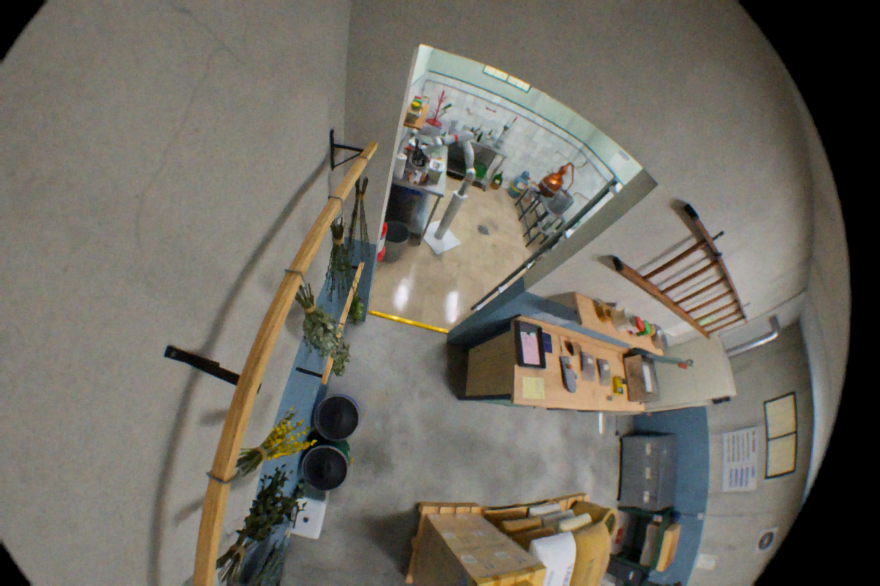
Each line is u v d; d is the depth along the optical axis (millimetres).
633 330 930
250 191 291
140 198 122
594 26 154
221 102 162
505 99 2516
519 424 1919
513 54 290
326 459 1151
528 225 3556
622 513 1421
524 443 1829
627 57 170
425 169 2149
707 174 240
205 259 241
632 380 1316
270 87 221
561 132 2641
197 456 256
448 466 1650
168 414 199
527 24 218
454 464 1664
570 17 164
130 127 82
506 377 1344
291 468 967
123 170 94
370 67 388
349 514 1338
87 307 91
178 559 143
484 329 1715
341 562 1110
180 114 123
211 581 98
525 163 3415
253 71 176
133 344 146
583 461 1781
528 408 2013
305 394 1029
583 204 2697
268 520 293
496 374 1473
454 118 3058
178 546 156
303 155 408
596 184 2409
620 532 1245
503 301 1327
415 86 1727
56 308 60
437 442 1741
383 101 470
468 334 1885
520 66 309
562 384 1263
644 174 430
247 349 409
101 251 97
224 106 169
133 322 144
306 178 465
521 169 3554
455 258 2758
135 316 146
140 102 78
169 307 194
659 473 1162
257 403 493
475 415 1905
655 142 292
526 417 1963
